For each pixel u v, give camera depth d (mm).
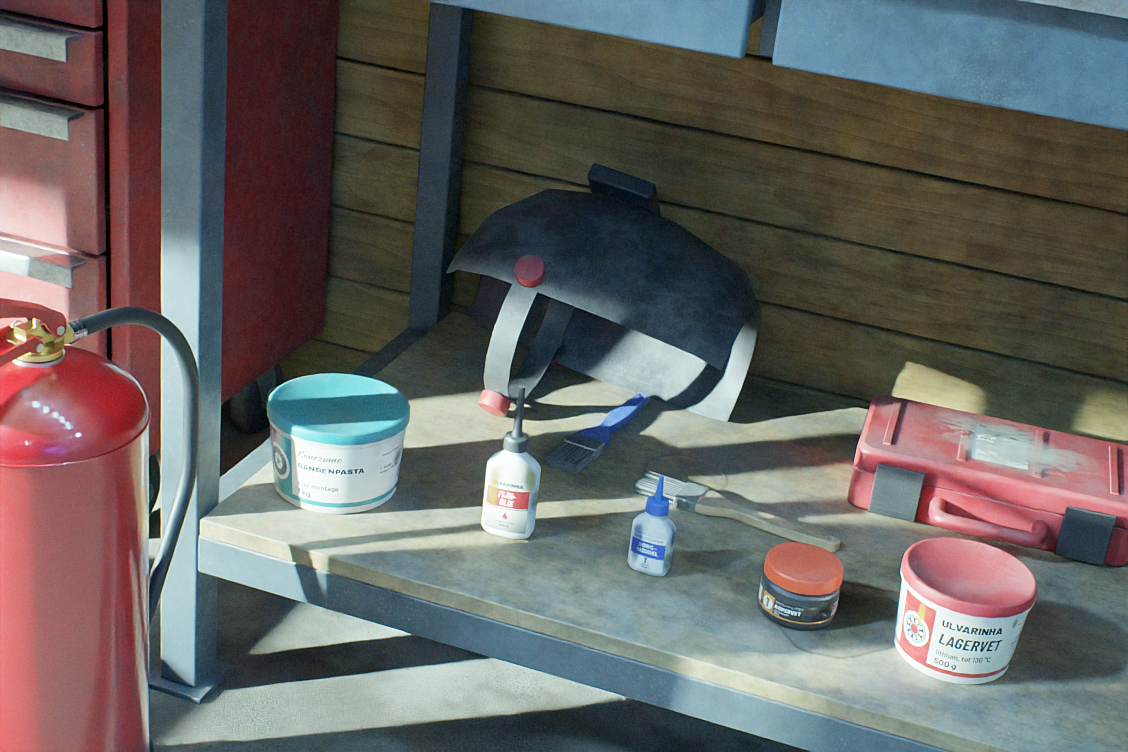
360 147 2009
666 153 1881
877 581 1528
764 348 1931
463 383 1825
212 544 1504
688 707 1397
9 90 1565
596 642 1403
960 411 1732
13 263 1595
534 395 1816
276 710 1572
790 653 1402
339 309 2105
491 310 1874
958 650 1369
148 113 1575
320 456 1498
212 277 1419
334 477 1509
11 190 1597
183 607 1544
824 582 1417
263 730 1542
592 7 1201
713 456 1728
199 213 1375
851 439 1802
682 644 1397
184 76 1331
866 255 1848
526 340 1881
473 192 1981
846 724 1351
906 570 1387
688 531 1576
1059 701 1380
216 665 1617
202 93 1332
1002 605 1348
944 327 1849
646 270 1665
